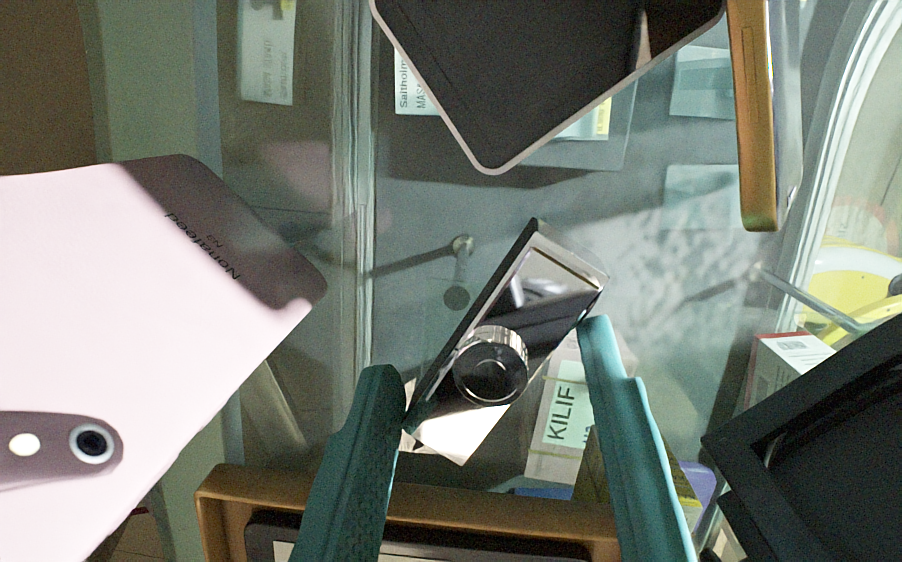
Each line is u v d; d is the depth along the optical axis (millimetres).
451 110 146
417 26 140
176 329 118
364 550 148
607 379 147
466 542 226
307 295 176
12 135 1145
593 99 143
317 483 156
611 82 141
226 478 222
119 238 124
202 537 221
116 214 129
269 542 230
